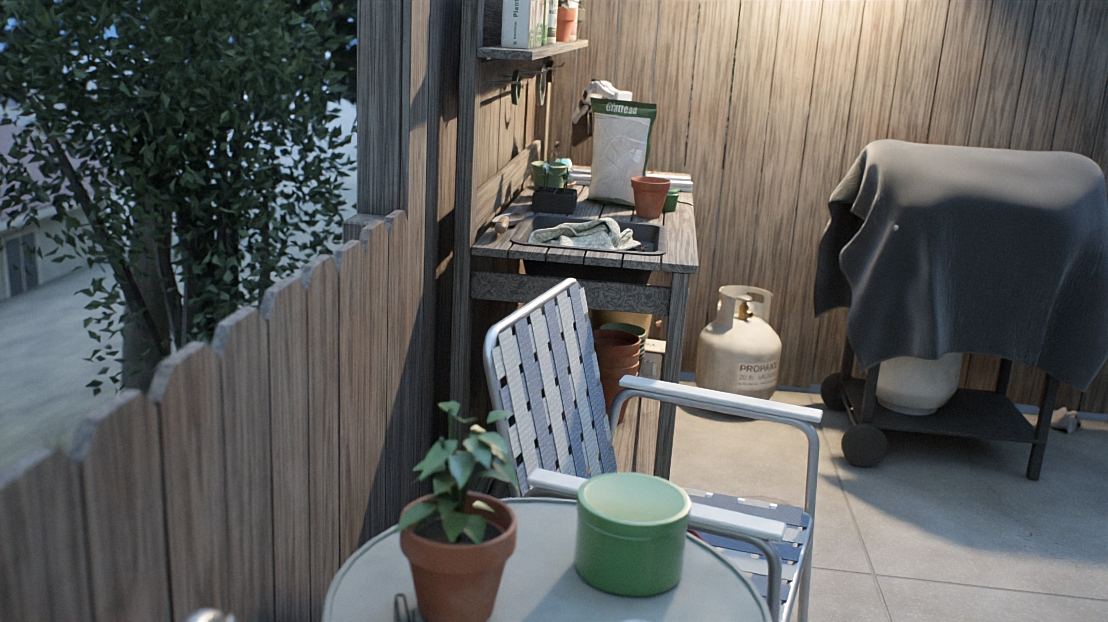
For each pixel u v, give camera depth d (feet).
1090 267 9.816
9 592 2.670
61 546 2.895
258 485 4.373
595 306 7.526
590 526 4.451
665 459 7.721
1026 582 8.687
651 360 10.528
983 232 9.816
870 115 11.861
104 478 3.103
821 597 8.266
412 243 6.758
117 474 3.179
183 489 3.640
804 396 12.780
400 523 4.031
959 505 10.047
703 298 12.720
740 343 11.654
